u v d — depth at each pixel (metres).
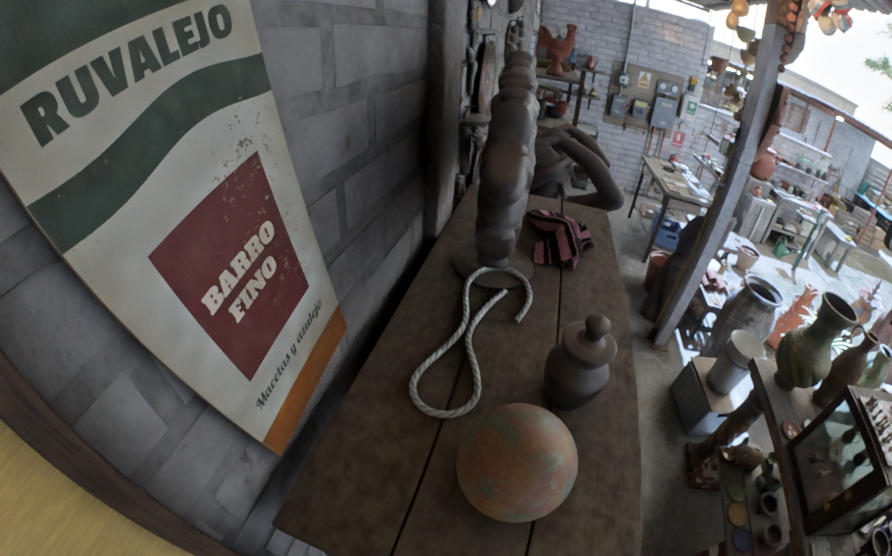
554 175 1.254
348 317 0.538
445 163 0.761
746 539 1.052
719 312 2.239
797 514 0.749
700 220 2.195
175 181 0.197
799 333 1.113
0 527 0.084
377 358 0.551
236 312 0.284
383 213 0.586
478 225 0.454
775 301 1.895
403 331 0.598
